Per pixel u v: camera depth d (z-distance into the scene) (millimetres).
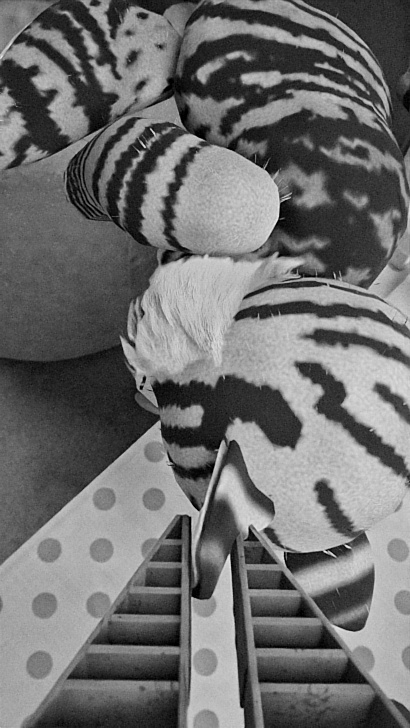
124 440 1408
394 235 291
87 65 309
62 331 1297
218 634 518
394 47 947
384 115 318
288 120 289
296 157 278
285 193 283
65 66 304
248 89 299
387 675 518
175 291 245
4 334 1296
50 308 1202
